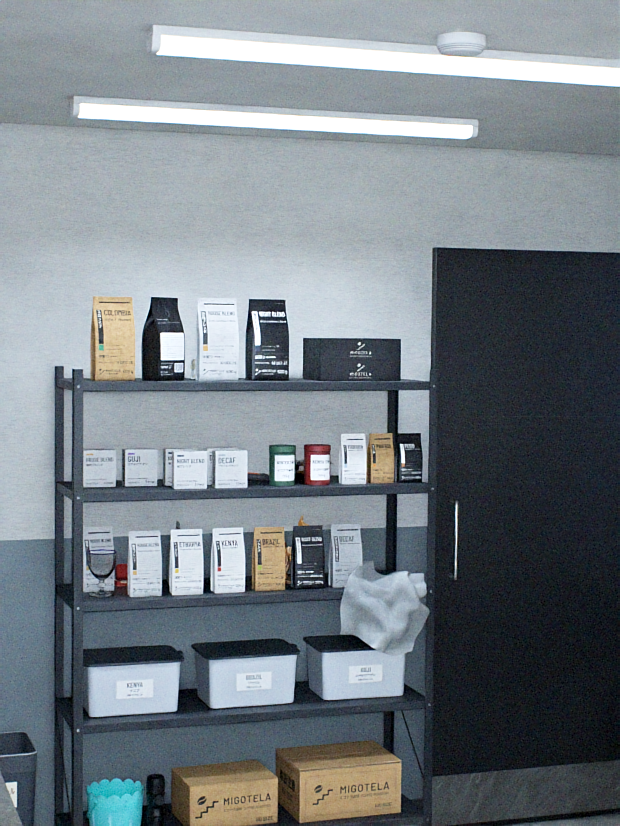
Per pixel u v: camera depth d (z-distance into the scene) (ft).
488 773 17.282
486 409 17.023
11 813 8.734
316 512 17.131
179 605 15.397
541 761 17.495
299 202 16.862
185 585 15.615
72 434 15.006
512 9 9.995
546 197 17.821
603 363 17.460
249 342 16.007
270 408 16.890
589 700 17.650
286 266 16.856
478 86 13.132
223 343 15.781
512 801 17.399
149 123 15.702
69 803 15.427
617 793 17.834
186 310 16.523
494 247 17.645
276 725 17.122
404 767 17.653
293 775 16.290
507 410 17.107
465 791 17.202
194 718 15.515
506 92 13.444
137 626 16.547
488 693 17.230
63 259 16.068
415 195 17.296
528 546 17.287
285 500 17.006
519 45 11.243
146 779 16.676
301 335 16.957
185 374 16.560
